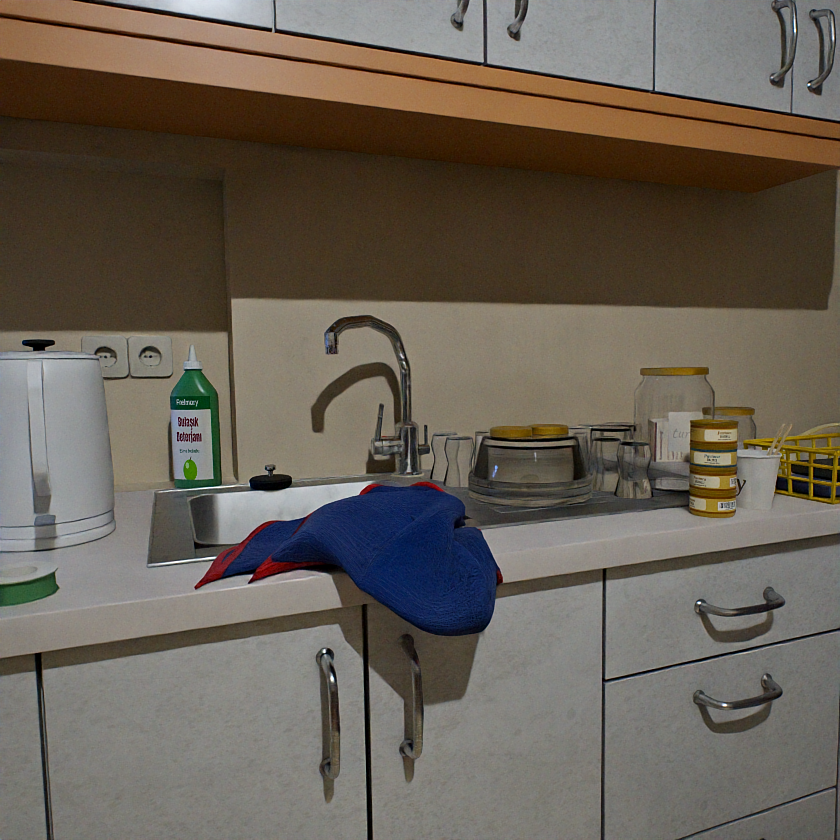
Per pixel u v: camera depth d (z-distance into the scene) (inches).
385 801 30.50
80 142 45.51
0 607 24.72
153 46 33.64
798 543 38.86
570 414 61.27
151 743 26.61
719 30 45.77
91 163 47.41
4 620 23.74
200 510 45.20
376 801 30.34
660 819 36.57
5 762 24.78
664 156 54.39
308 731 28.93
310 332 52.11
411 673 30.51
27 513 32.11
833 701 40.93
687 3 44.66
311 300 51.96
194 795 27.37
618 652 34.70
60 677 25.24
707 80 45.71
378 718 30.08
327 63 36.72
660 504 40.19
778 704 39.23
